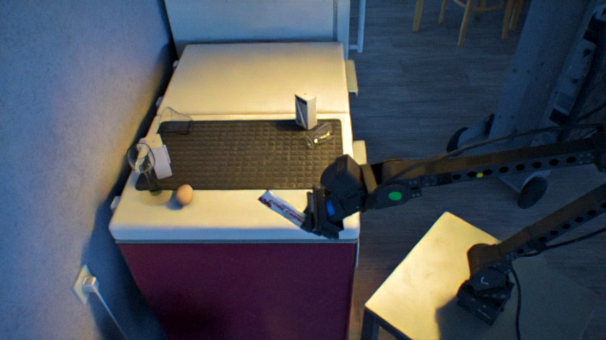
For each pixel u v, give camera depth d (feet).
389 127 9.330
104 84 4.185
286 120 4.465
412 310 3.602
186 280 4.030
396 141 8.996
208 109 4.668
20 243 2.977
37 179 3.168
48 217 3.294
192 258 3.798
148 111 5.273
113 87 4.371
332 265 3.826
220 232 3.561
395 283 3.787
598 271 6.670
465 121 9.399
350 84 5.002
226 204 3.687
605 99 7.654
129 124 4.737
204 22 5.730
